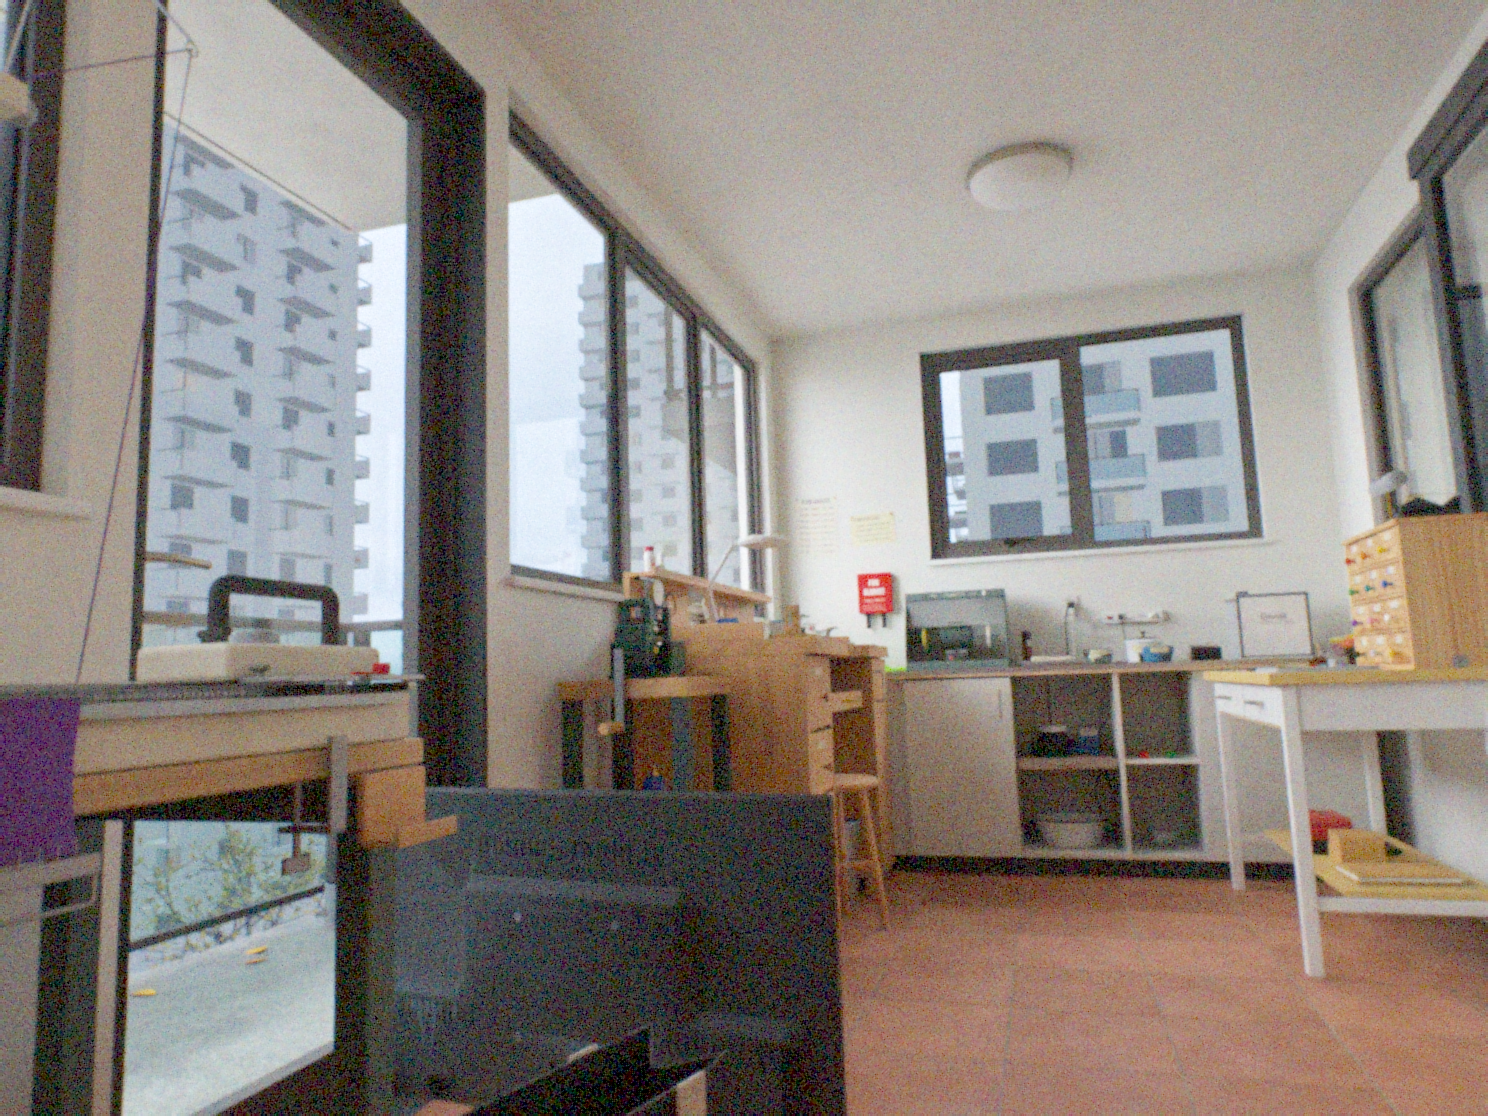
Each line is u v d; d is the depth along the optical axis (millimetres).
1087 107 2911
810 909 1513
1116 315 4374
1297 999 2290
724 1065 938
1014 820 3768
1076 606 4288
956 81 2761
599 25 2474
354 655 1020
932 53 2632
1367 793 3450
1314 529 4050
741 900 1562
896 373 4643
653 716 2805
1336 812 3230
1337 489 4036
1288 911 3092
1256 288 4215
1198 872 3616
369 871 1024
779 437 4782
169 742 778
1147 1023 2170
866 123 2956
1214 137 3101
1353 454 3806
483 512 2209
